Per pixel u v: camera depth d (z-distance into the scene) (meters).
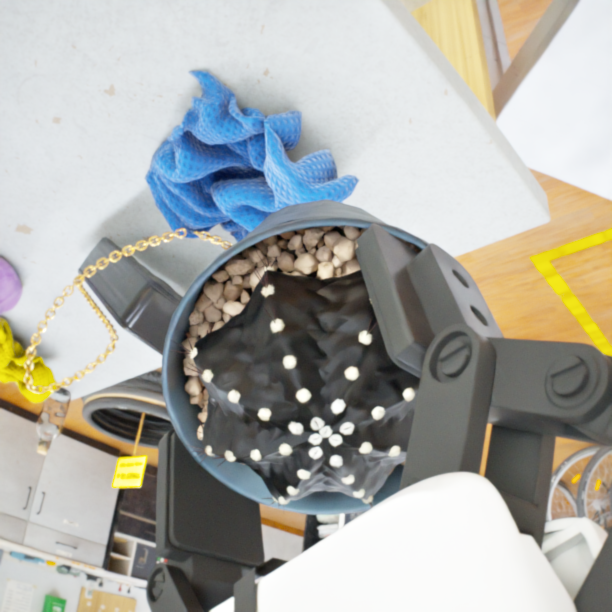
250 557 0.158
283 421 0.138
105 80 0.374
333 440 0.141
